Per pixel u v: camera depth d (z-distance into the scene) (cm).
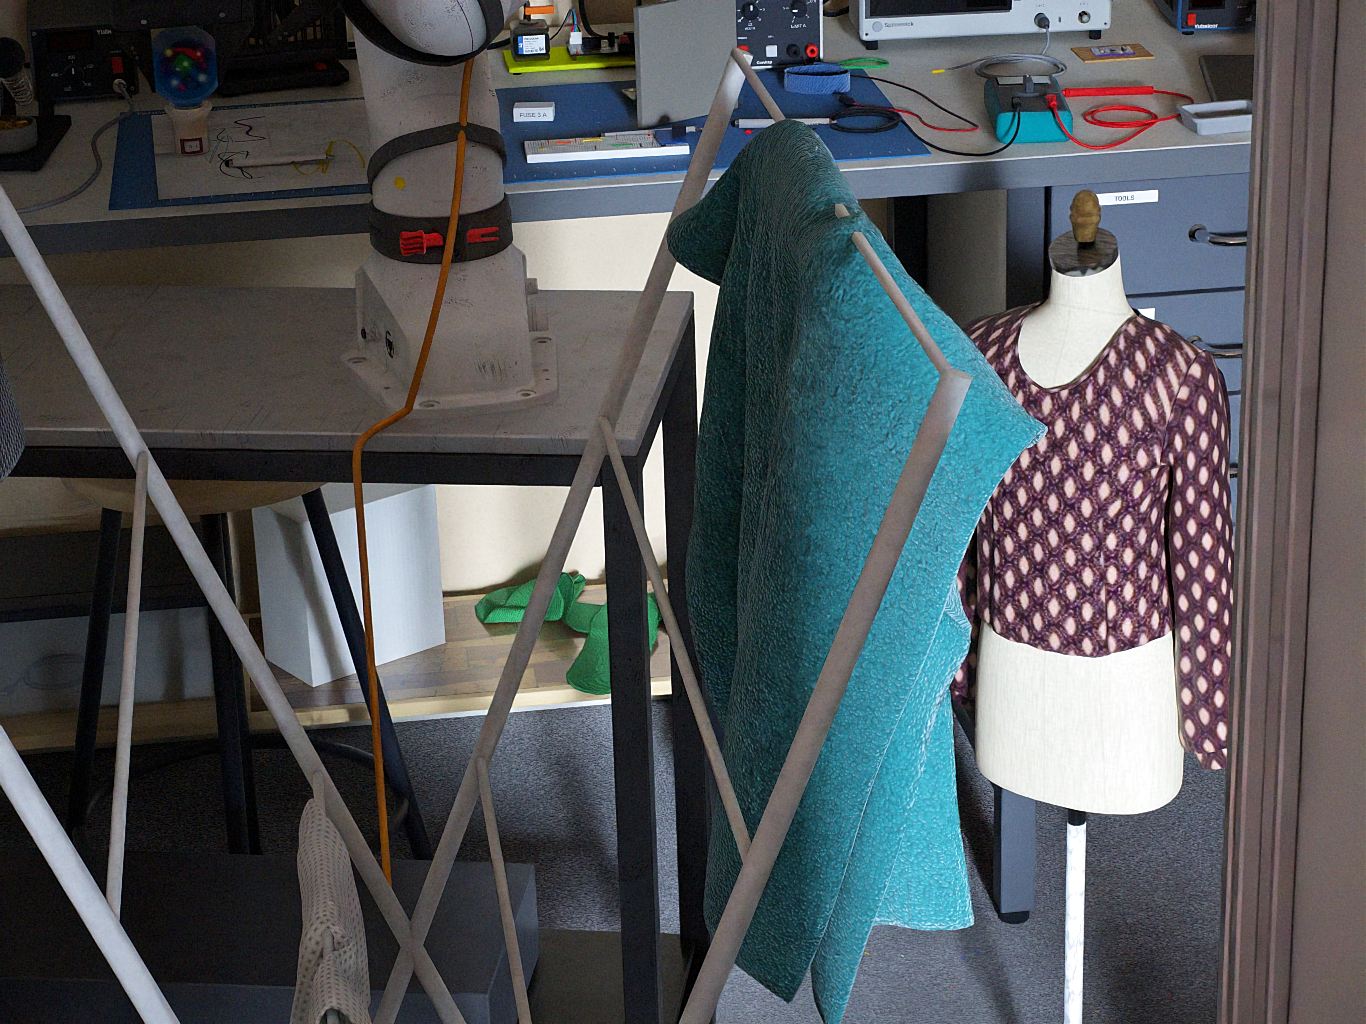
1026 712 281.1
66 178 314.5
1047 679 278.4
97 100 344.0
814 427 157.5
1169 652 277.5
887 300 153.7
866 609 138.5
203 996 279.5
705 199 177.6
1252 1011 107.6
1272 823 105.4
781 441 159.7
